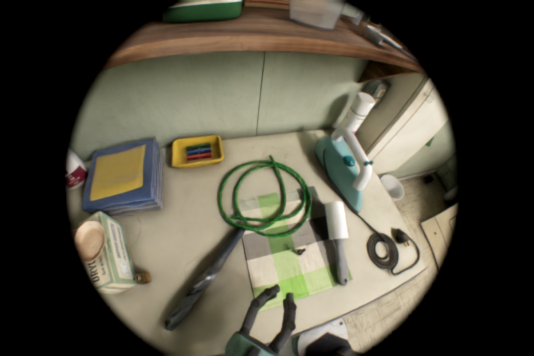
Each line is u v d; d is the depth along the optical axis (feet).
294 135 2.262
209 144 1.959
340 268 1.396
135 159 1.497
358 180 1.616
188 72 1.361
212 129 1.961
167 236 1.460
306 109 2.049
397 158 2.703
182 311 1.146
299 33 0.670
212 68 1.389
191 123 1.816
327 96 1.946
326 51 0.709
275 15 0.808
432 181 6.006
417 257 1.577
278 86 1.698
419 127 2.016
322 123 2.331
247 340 0.835
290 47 0.667
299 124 2.243
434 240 4.396
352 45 0.701
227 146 2.046
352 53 0.736
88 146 1.625
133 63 1.154
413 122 1.883
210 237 1.501
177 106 1.601
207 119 1.828
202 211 1.613
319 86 1.803
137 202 1.387
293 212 1.703
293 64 1.528
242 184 1.805
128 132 1.671
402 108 1.716
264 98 1.782
